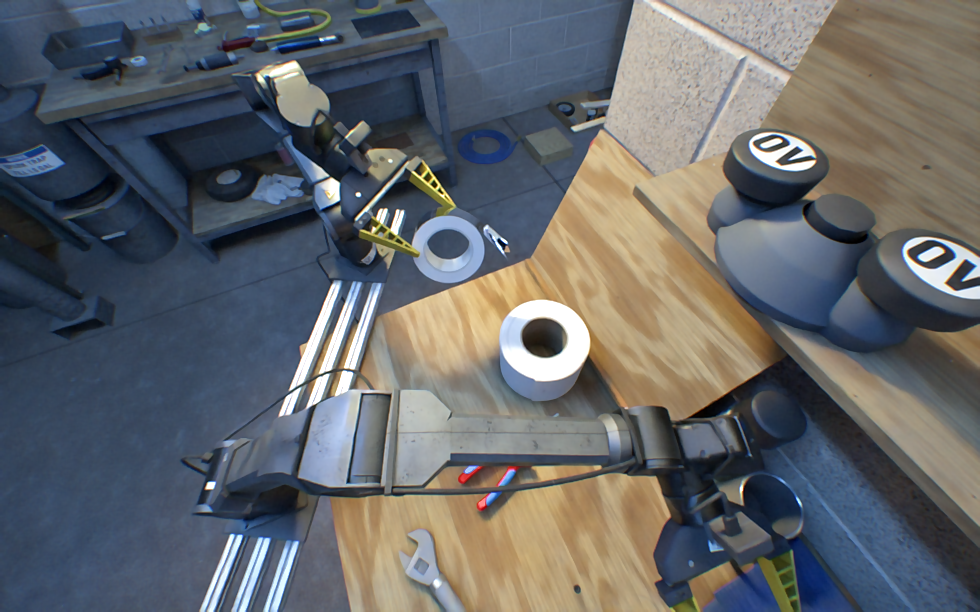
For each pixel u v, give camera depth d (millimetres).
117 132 1432
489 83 2525
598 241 678
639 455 344
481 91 2545
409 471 309
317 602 1241
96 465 1484
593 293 705
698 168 404
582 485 610
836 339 283
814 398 483
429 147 2220
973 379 271
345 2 1760
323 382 692
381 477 313
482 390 700
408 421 331
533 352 741
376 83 2226
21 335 1812
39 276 1752
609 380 693
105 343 1782
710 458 368
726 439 364
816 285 276
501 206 2252
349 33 1579
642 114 575
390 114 2401
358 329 752
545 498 601
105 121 1393
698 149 508
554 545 566
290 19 1646
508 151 2520
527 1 2235
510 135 2641
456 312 795
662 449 353
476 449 328
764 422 459
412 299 1894
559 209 754
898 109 305
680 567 393
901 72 295
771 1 369
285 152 2089
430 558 547
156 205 1687
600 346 707
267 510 543
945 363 278
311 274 1990
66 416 1593
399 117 2440
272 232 2162
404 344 755
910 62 289
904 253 237
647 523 580
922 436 250
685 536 399
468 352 743
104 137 1427
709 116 474
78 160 1615
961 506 228
